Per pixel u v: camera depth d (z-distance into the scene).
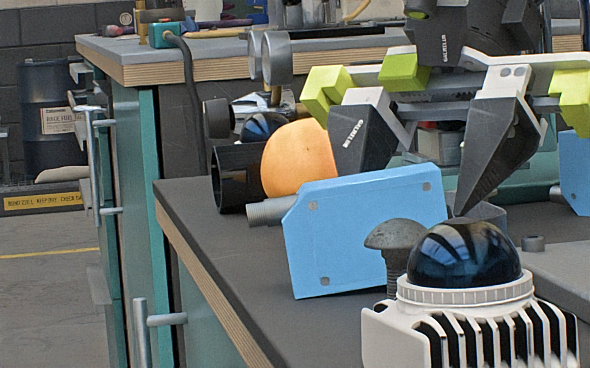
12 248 5.830
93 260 5.436
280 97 1.368
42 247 5.811
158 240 1.556
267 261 0.805
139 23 1.857
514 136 0.711
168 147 1.543
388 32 1.714
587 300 0.603
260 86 1.554
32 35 7.345
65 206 6.825
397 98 0.791
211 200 1.069
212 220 0.970
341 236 0.695
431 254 0.517
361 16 1.970
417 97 0.784
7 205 6.770
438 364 0.501
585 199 0.885
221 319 0.805
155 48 1.612
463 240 0.515
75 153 7.026
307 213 0.692
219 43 1.690
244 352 0.718
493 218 0.774
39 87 6.955
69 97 2.406
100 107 2.148
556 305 0.643
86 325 4.308
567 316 0.521
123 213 2.041
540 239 0.706
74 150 7.021
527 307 0.519
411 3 0.709
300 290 0.697
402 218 0.628
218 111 1.366
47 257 5.563
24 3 7.318
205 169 1.502
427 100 0.776
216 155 0.982
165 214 1.124
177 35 1.612
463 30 0.735
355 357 0.579
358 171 0.733
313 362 0.575
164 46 1.611
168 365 1.574
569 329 0.520
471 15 0.750
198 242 0.886
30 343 4.107
